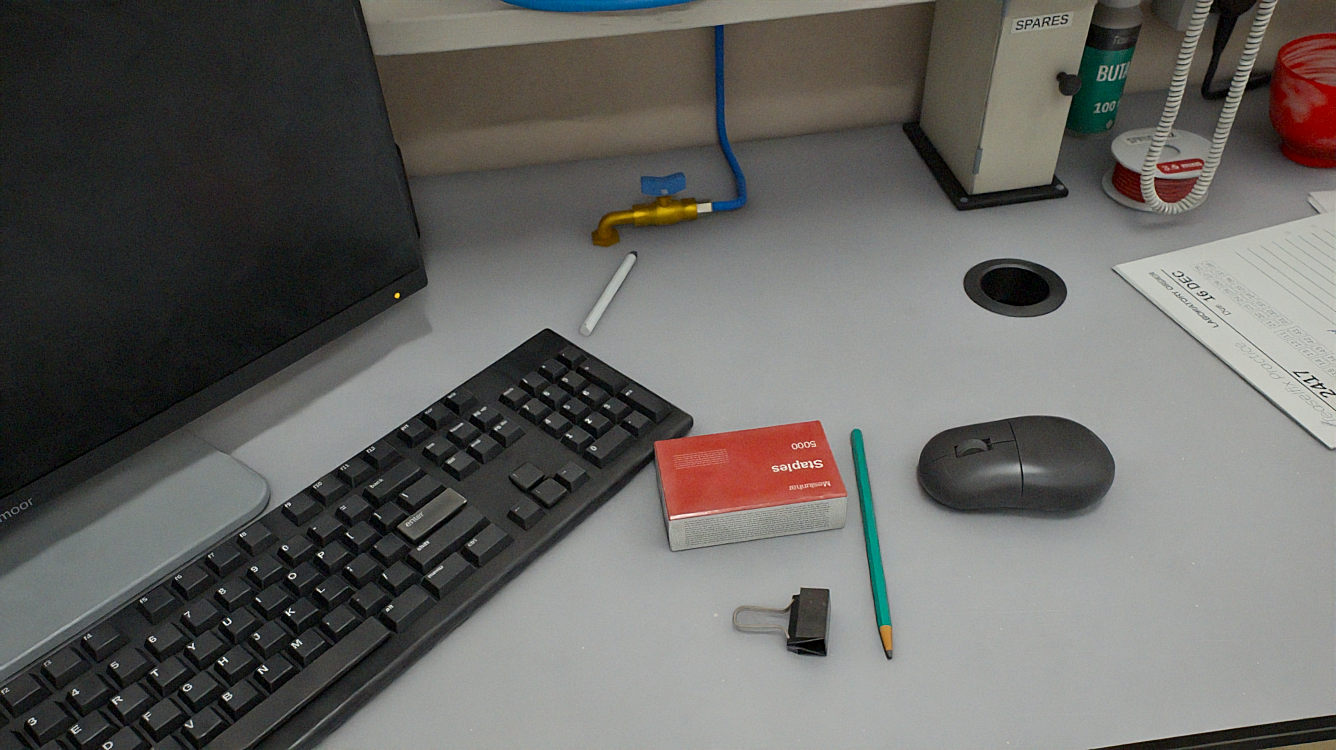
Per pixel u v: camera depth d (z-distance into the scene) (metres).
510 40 0.680
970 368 0.747
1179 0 0.954
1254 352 0.746
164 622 0.580
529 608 0.603
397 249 0.716
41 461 0.591
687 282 0.834
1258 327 0.766
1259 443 0.685
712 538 0.627
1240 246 0.840
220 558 0.603
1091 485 0.625
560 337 0.753
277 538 0.619
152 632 0.576
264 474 0.690
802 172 0.954
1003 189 0.900
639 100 0.964
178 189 0.585
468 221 0.909
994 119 0.855
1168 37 1.019
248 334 0.655
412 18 0.663
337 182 0.659
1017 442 0.636
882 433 0.701
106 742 0.526
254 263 0.638
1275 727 0.545
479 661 0.578
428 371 0.762
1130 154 0.889
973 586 0.606
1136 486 0.660
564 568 0.624
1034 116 0.860
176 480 0.673
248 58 0.585
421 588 0.598
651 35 0.928
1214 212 0.882
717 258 0.858
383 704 0.561
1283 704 0.549
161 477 0.675
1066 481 0.622
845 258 0.852
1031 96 0.848
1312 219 0.860
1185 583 0.605
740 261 0.854
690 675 0.567
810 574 0.615
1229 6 0.929
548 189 0.945
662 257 0.861
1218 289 0.800
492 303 0.821
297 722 0.540
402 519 0.629
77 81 0.527
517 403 0.698
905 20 0.960
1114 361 0.748
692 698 0.557
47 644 0.589
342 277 0.691
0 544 0.639
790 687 0.560
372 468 0.661
